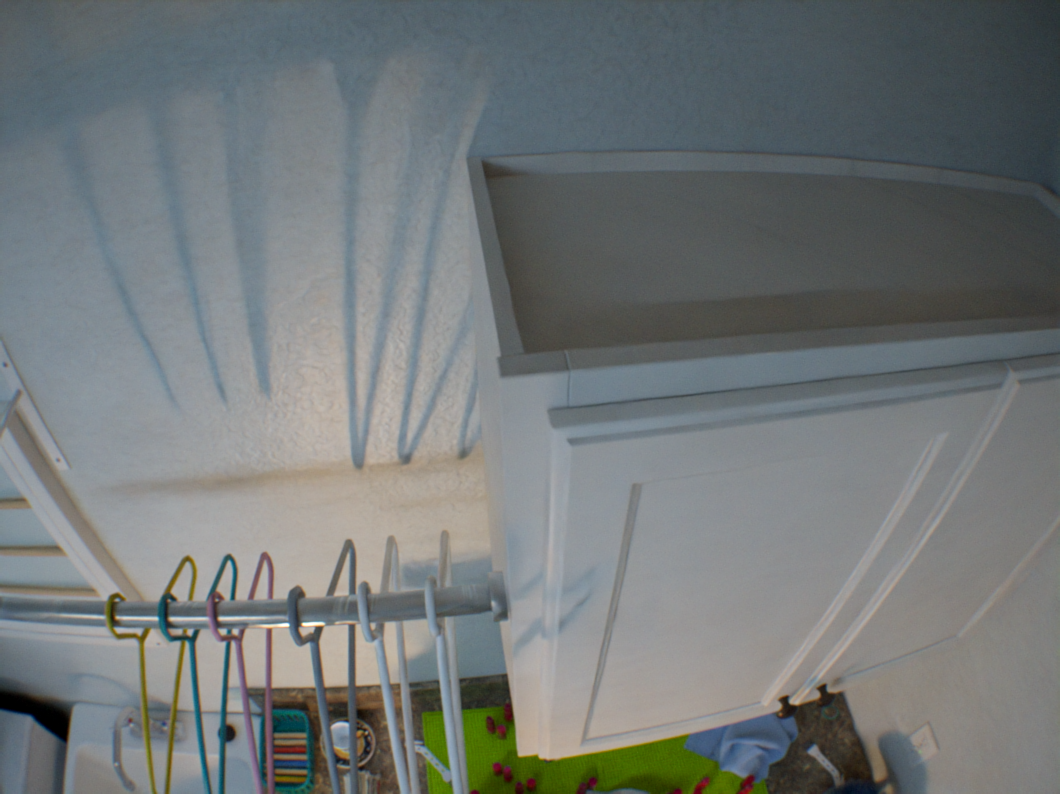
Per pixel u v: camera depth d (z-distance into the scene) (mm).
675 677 656
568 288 454
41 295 573
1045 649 701
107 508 809
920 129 607
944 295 467
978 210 605
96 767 1220
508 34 505
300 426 764
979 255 525
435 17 485
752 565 514
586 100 557
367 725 1273
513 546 462
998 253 533
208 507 836
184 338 652
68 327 608
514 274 466
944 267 501
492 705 1337
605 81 547
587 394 374
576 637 531
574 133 578
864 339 387
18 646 1067
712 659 640
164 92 474
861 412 394
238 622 496
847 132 605
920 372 404
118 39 427
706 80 555
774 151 614
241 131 519
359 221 604
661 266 477
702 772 1206
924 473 464
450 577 779
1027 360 418
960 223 573
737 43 531
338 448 798
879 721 1156
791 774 1184
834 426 399
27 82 420
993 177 648
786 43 534
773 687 748
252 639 1091
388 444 806
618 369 365
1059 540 696
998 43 530
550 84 542
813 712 1291
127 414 705
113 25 416
